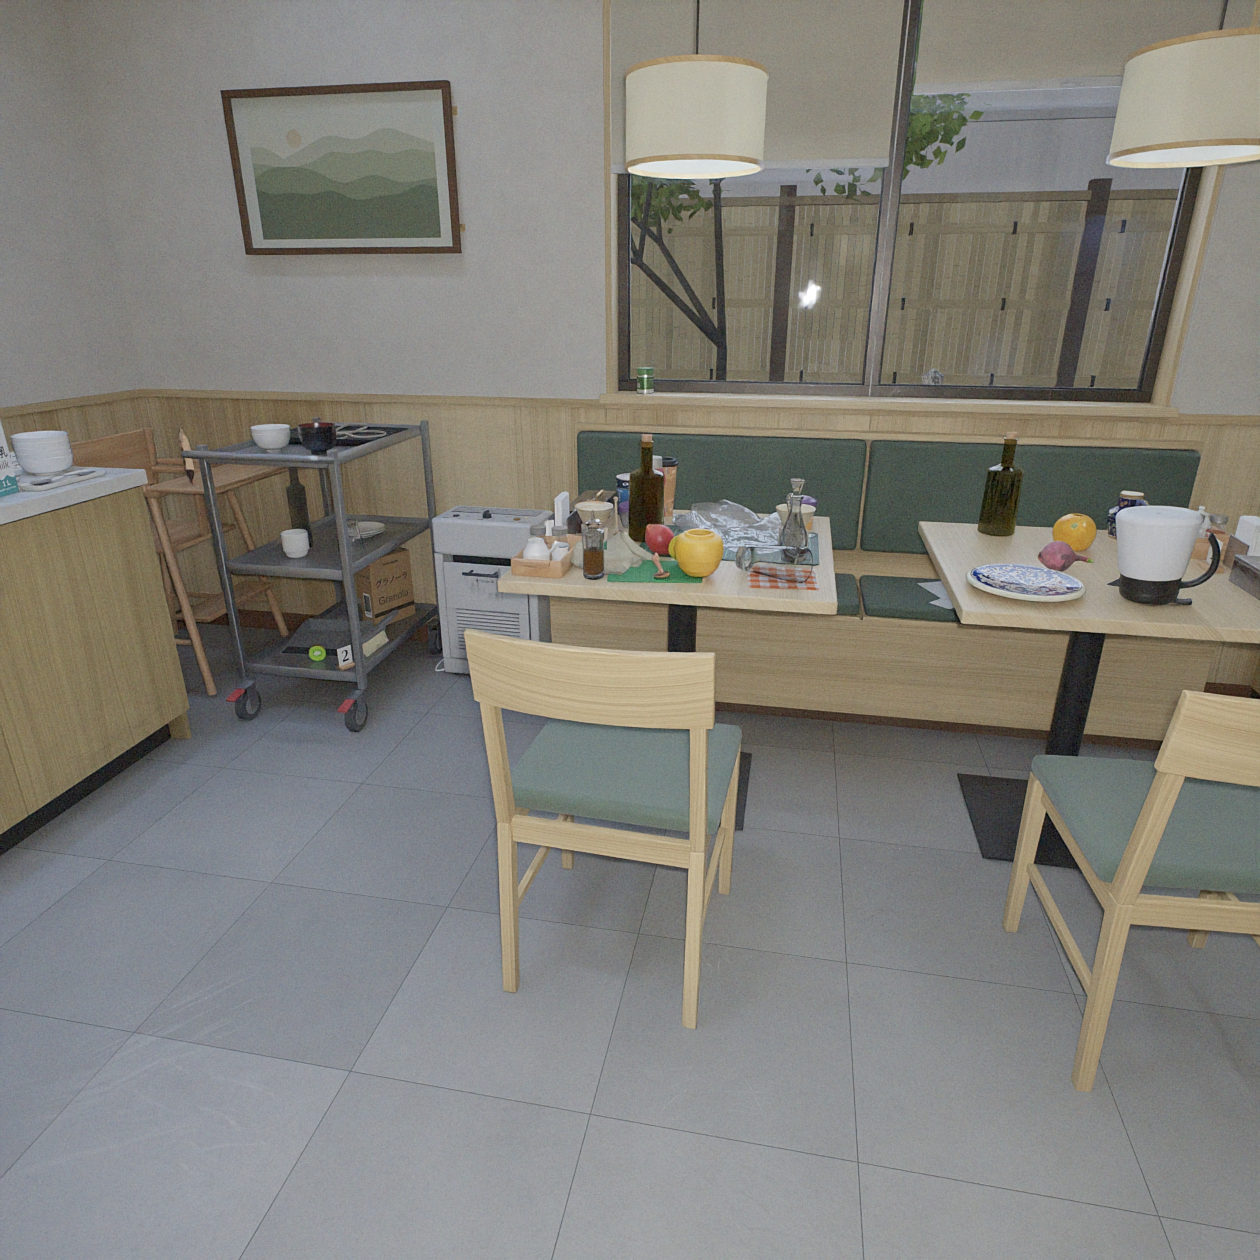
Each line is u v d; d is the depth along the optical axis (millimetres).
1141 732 2554
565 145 2668
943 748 2623
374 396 3084
